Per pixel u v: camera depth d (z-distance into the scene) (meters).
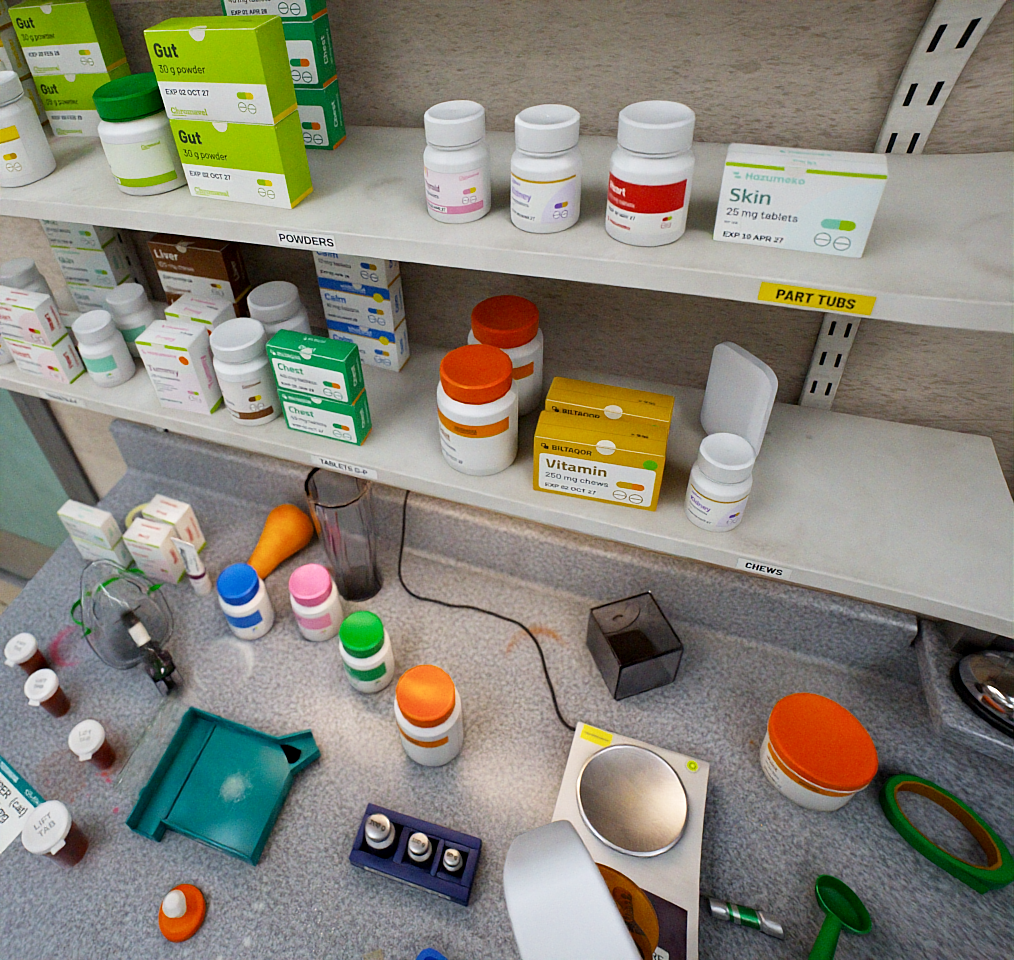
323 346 0.643
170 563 1.027
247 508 1.146
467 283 0.743
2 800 0.837
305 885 0.735
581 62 0.567
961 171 0.472
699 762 0.737
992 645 0.725
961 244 0.410
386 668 0.873
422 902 0.711
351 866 0.744
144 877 0.758
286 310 0.726
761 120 0.538
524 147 0.448
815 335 0.626
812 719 0.724
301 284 0.840
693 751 0.787
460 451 0.627
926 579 0.512
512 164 0.464
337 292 0.738
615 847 0.679
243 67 0.492
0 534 2.075
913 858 0.706
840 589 0.529
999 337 0.566
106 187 0.629
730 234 0.437
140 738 0.879
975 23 0.452
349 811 0.787
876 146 0.510
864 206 0.393
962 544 0.530
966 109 0.487
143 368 0.831
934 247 0.411
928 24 0.459
